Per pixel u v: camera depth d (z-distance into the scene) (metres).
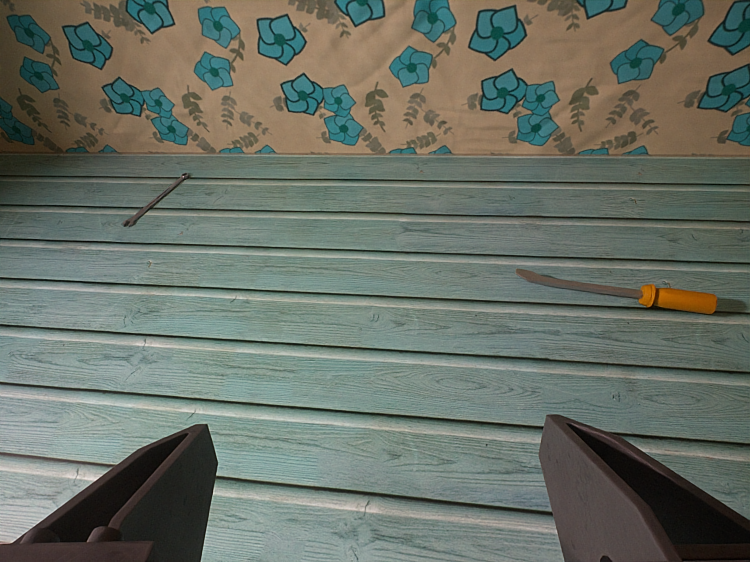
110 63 0.693
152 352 0.537
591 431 0.104
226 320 0.558
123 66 0.694
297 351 0.522
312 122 0.725
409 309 0.548
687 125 0.655
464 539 0.388
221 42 0.649
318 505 0.414
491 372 0.486
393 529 0.397
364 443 0.448
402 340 0.520
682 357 0.480
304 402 0.480
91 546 0.054
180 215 0.695
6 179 0.795
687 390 0.456
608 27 0.575
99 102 0.746
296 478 0.431
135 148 0.806
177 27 0.641
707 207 0.618
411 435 0.449
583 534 0.095
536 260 0.581
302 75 0.670
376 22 0.604
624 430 0.436
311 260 0.612
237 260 0.623
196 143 0.782
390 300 0.559
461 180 0.696
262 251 0.631
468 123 0.694
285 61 0.658
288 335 0.537
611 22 0.571
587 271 0.564
